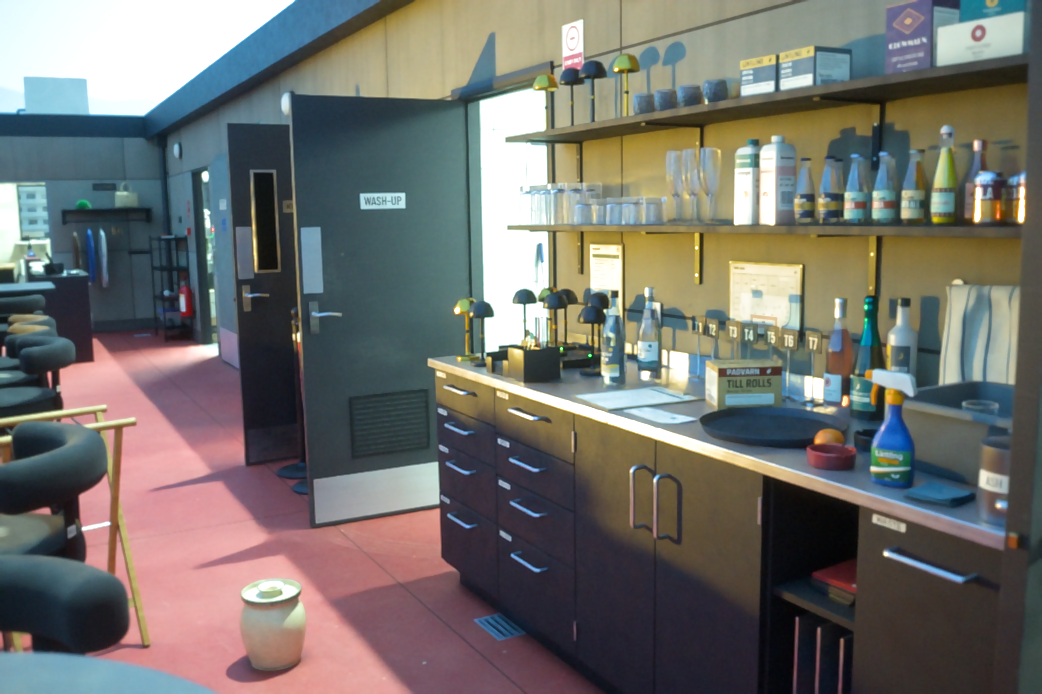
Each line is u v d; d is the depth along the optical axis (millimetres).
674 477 2341
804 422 2369
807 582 2120
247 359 5518
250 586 3123
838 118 2543
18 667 918
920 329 2371
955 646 1657
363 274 4404
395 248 4462
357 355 4436
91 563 4009
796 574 2137
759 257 2858
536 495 2972
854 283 2545
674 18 3107
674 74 3133
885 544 1780
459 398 3416
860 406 2394
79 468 1929
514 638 3247
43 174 11971
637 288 3419
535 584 3028
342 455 4459
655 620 2463
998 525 1578
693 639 2327
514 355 3066
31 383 4109
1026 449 1261
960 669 1651
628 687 2601
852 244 2540
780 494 2081
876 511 1793
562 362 3278
